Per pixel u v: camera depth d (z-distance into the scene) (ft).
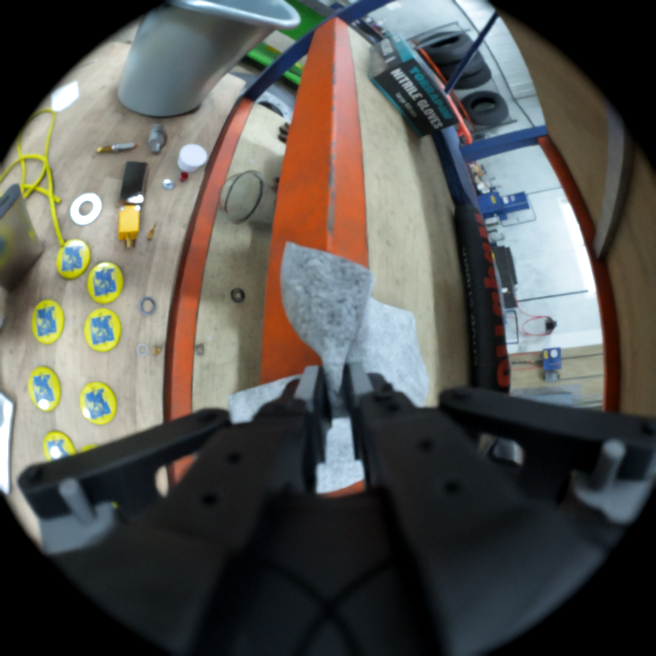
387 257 0.567
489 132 11.492
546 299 9.441
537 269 9.845
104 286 0.837
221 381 1.306
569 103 0.559
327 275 0.311
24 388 0.503
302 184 0.524
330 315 0.315
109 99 0.682
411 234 0.685
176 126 1.069
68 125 0.530
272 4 0.582
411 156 0.837
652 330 0.489
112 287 0.867
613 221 0.712
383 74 0.705
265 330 0.530
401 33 7.232
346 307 0.309
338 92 0.536
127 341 0.923
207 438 0.165
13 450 0.366
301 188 0.523
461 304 0.966
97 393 0.774
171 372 1.128
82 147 0.658
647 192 0.273
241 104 1.481
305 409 0.193
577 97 0.422
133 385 0.919
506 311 10.413
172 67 0.611
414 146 0.904
